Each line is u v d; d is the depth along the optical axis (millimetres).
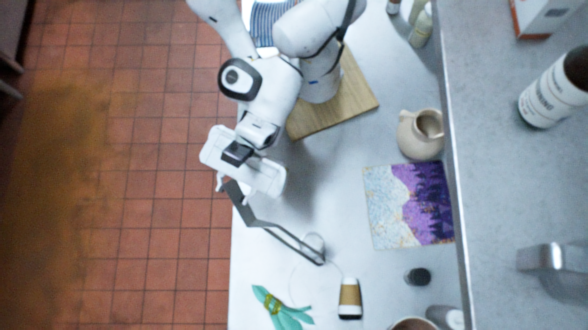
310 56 1033
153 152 2246
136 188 2190
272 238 1213
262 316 1152
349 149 1287
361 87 1327
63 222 2145
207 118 2297
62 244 2113
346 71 1344
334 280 1177
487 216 543
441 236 1203
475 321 507
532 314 508
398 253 1195
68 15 2502
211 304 2019
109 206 2165
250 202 1244
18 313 2019
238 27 982
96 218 2148
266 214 1233
